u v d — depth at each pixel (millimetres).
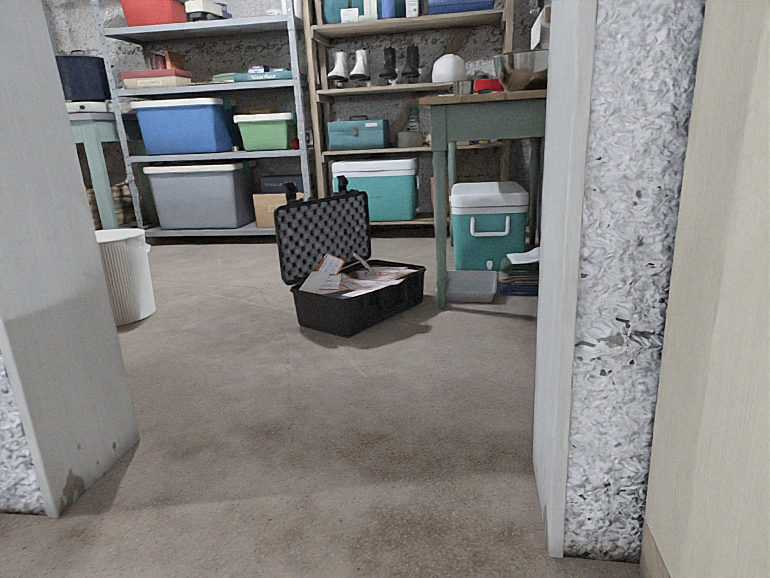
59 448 1017
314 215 1996
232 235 3834
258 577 853
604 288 726
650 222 691
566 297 729
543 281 918
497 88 2346
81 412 1071
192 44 3606
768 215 462
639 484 800
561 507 830
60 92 1020
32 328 955
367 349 1709
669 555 698
